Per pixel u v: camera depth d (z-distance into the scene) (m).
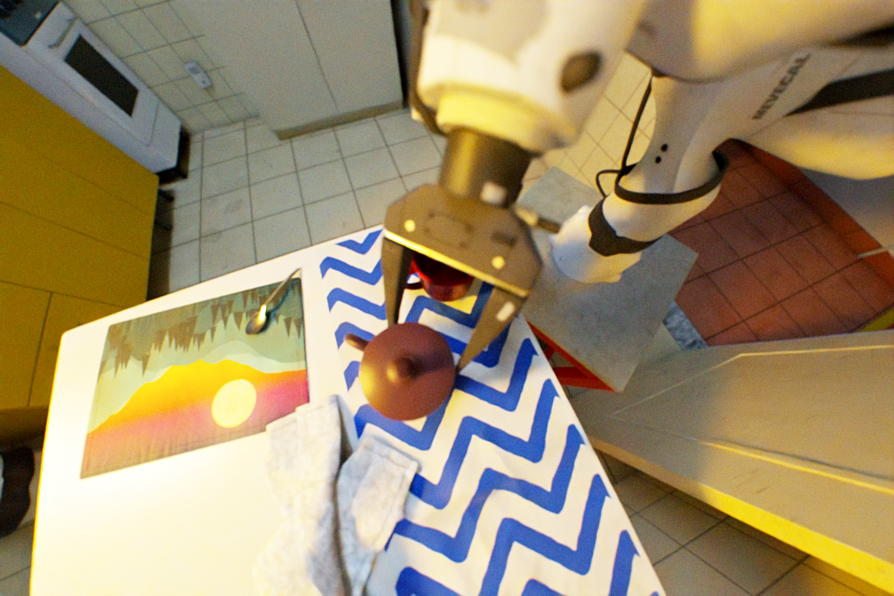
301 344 0.280
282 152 1.434
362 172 1.367
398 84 1.400
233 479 0.233
